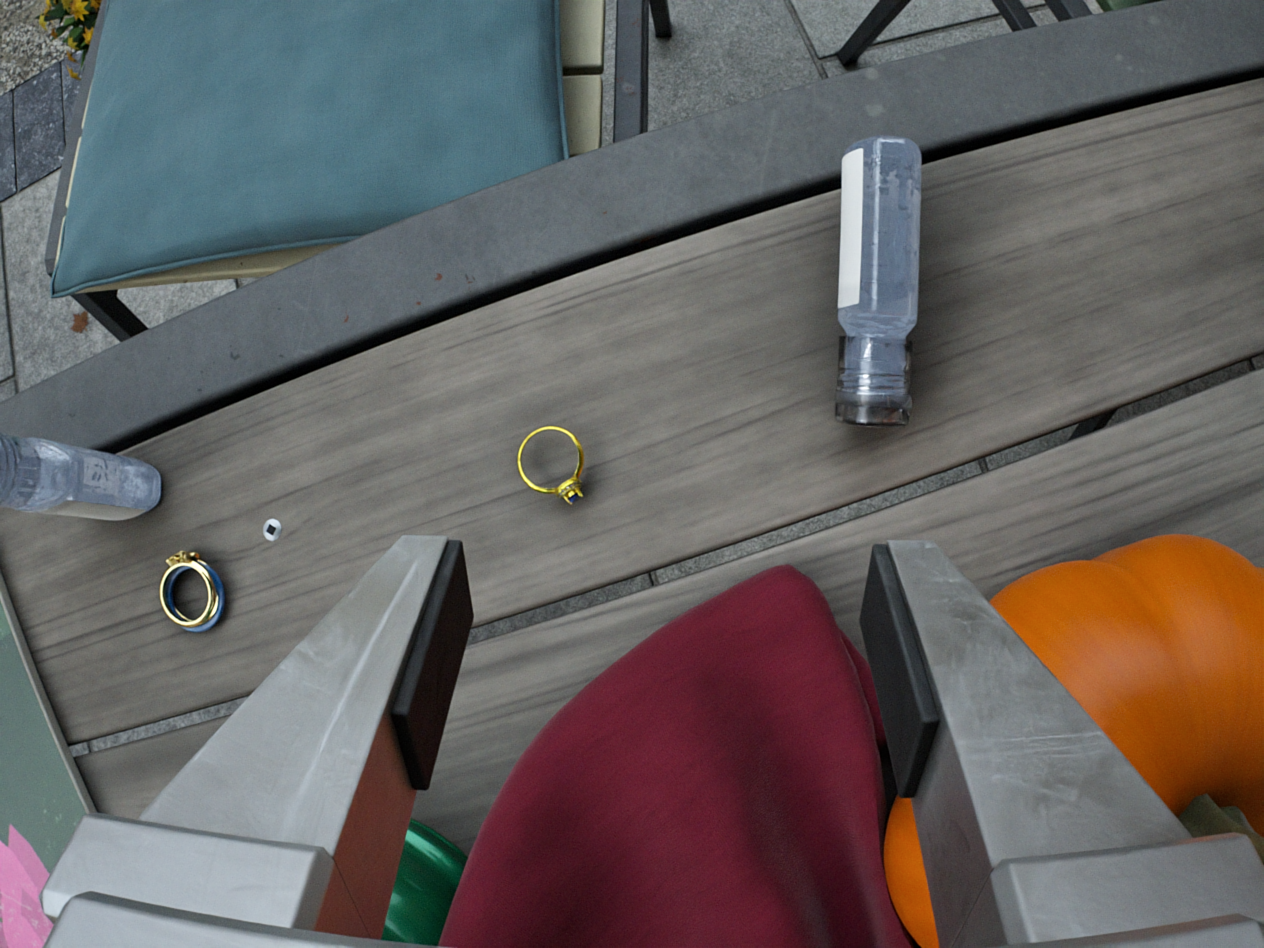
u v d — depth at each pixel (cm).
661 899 20.2
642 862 20.5
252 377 25.8
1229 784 14.6
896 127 24.6
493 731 23.9
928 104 24.6
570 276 25.1
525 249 25.3
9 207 112.9
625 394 24.6
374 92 51.3
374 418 25.2
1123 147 23.9
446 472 24.8
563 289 25.1
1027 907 6.3
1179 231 23.4
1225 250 23.2
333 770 8.2
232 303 26.1
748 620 21.9
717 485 24.0
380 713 8.9
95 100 55.9
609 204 25.2
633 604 23.9
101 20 63.5
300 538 25.1
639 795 20.5
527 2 52.9
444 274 25.5
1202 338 23.0
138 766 24.9
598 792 20.7
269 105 52.3
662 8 94.0
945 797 8.5
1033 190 24.0
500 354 25.0
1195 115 23.7
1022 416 23.4
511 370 25.0
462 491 24.7
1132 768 7.8
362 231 53.6
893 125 24.7
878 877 19.0
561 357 24.9
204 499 25.5
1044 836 7.2
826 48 102.4
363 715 8.9
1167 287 23.3
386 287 25.6
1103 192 23.8
